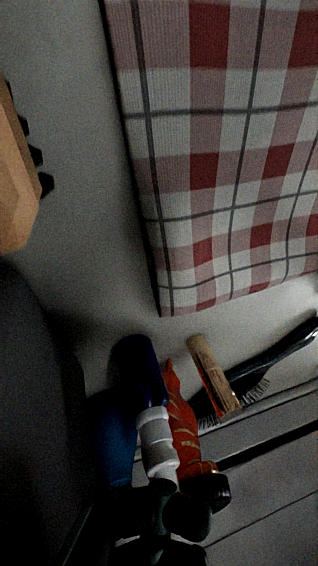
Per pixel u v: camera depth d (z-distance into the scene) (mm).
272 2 100
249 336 276
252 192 152
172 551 88
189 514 89
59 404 134
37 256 140
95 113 108
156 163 123
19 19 86
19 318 118
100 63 98
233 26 100
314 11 106
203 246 161
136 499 92
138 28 93
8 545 70
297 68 117
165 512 92
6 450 80
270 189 154
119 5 88
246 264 185
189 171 130
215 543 339
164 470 145
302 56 115
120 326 198
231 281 187
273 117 127
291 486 382
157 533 92
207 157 129
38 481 93
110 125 112
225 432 440
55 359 150
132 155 119
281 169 148
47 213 127
